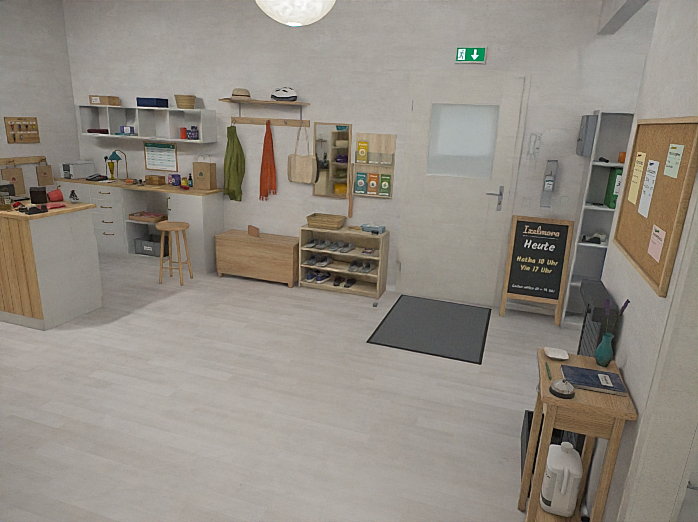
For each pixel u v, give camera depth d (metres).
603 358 1.890
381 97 4.528
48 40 5.252
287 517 2.115
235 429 2.688
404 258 4.833
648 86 2.087
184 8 4.917
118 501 2.159
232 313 4.245
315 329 4.002
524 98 4.138
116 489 2.226
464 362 3.564
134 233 5.544
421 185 4.590
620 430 1.652
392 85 4.468
